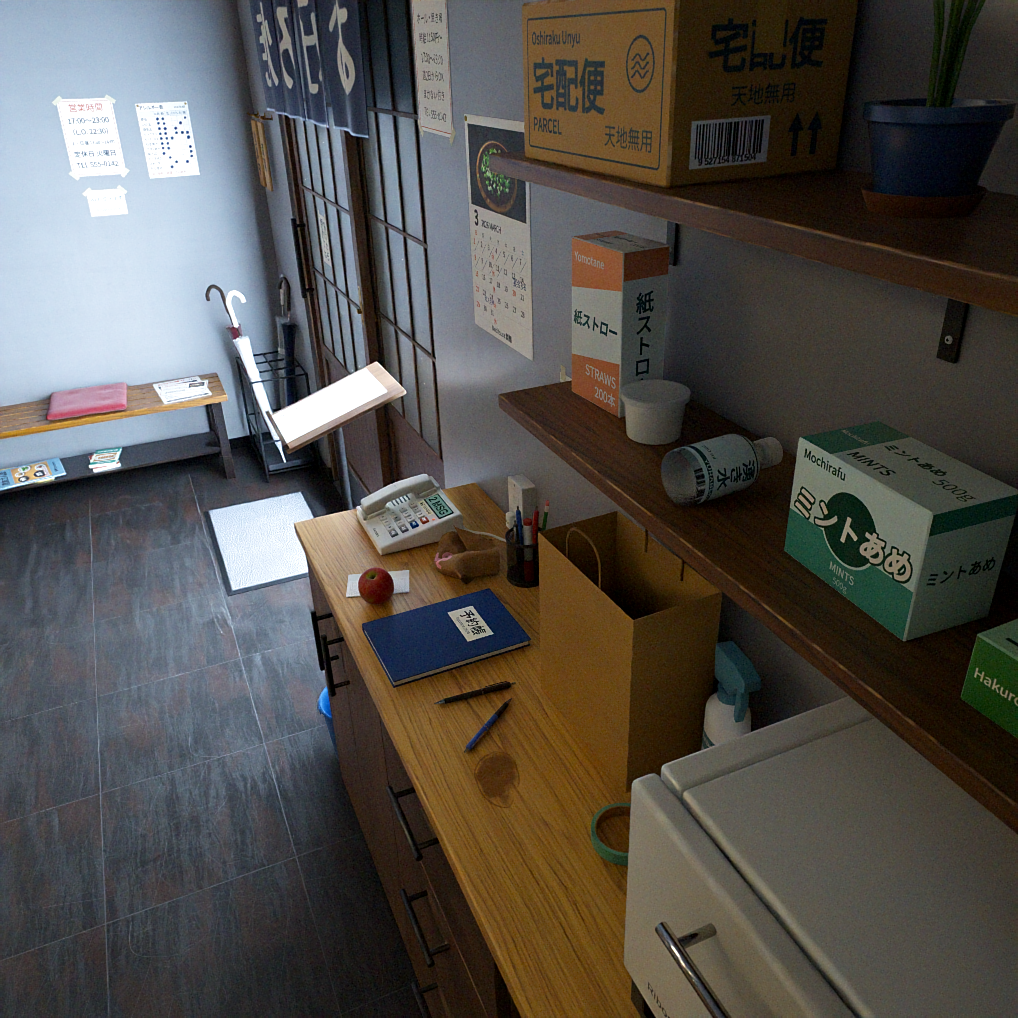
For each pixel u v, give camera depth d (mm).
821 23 795
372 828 2004
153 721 2689
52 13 3465
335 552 1879
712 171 811
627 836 1187
